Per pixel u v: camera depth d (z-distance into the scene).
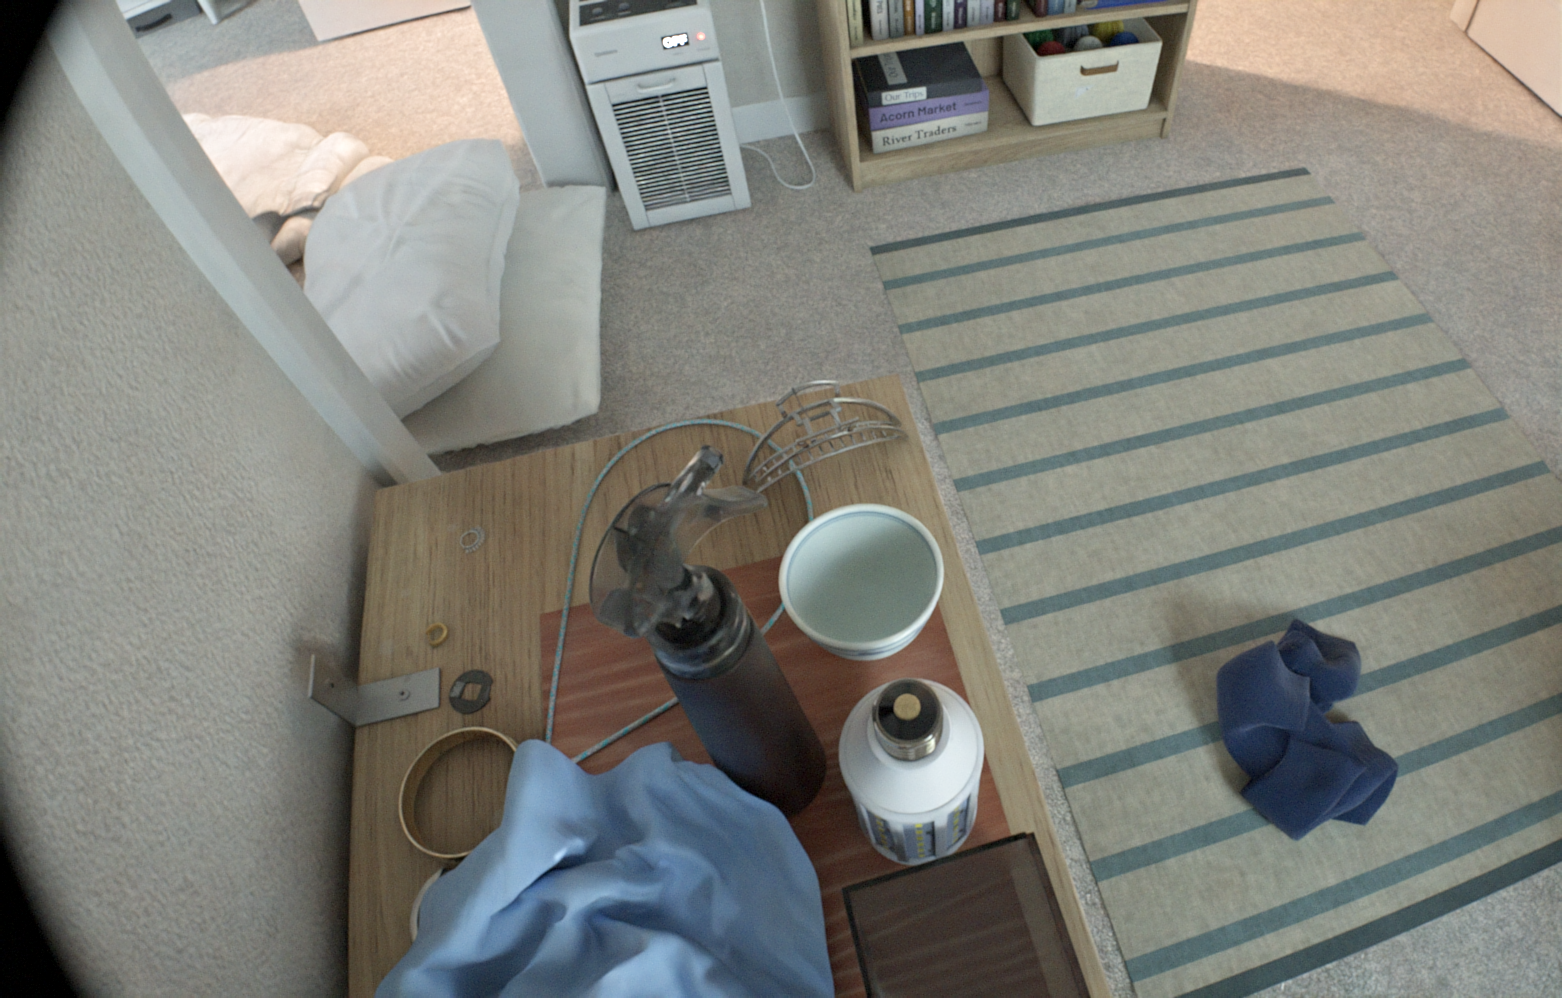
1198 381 1.622
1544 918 1.084
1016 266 1.806
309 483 0.488
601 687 0.459
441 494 0.531
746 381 1.639
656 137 1.821
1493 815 1.163
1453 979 1.049
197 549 0.373
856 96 1.952
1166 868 1.139
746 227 1.892
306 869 0.394
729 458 0.545
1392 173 2.000
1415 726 1.242
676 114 1.762
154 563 0.341
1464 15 2.394
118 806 0.284
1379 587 1.373
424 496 0.530
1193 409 1.584
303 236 1.813
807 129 2.091
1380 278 1.783
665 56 1.584
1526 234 1.881
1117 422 1.569
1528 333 1.702
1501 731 1.232
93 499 0.310
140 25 2.610
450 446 1.487
